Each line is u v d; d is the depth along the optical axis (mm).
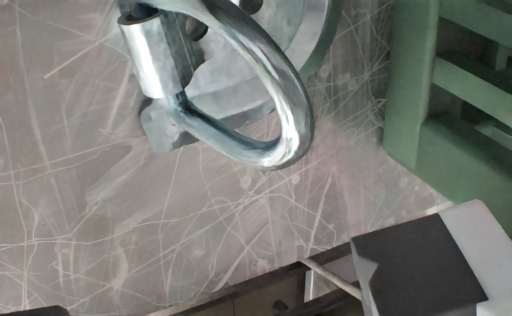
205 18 140
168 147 207
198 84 202
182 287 244
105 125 195
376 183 273
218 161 224
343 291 1095
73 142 192
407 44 227
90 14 176
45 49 173
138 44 173
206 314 1562
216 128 179
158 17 169
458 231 57
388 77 244
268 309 1673
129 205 214
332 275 829
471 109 266
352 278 1454
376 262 57
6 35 165
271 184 242
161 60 176
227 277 254
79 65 181
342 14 221
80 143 193
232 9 137
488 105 201
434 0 208
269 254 260
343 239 279
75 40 177
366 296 61
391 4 230
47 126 185
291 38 211
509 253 52
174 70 179
